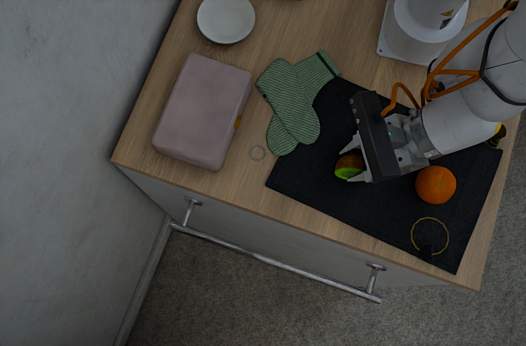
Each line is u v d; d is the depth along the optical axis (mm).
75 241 861
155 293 1513
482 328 1483
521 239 1549
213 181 830
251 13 886
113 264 1128
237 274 1526
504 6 501
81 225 863
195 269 1531
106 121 815
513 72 496
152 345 1475
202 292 1513
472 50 562
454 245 798
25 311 762
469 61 563
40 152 643
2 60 507
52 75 608
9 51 513
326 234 807
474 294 1508
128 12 756
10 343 749
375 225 807
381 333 1481
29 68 557
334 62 884
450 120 643
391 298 1506
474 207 814
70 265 877
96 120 776
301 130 840
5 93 530
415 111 685
